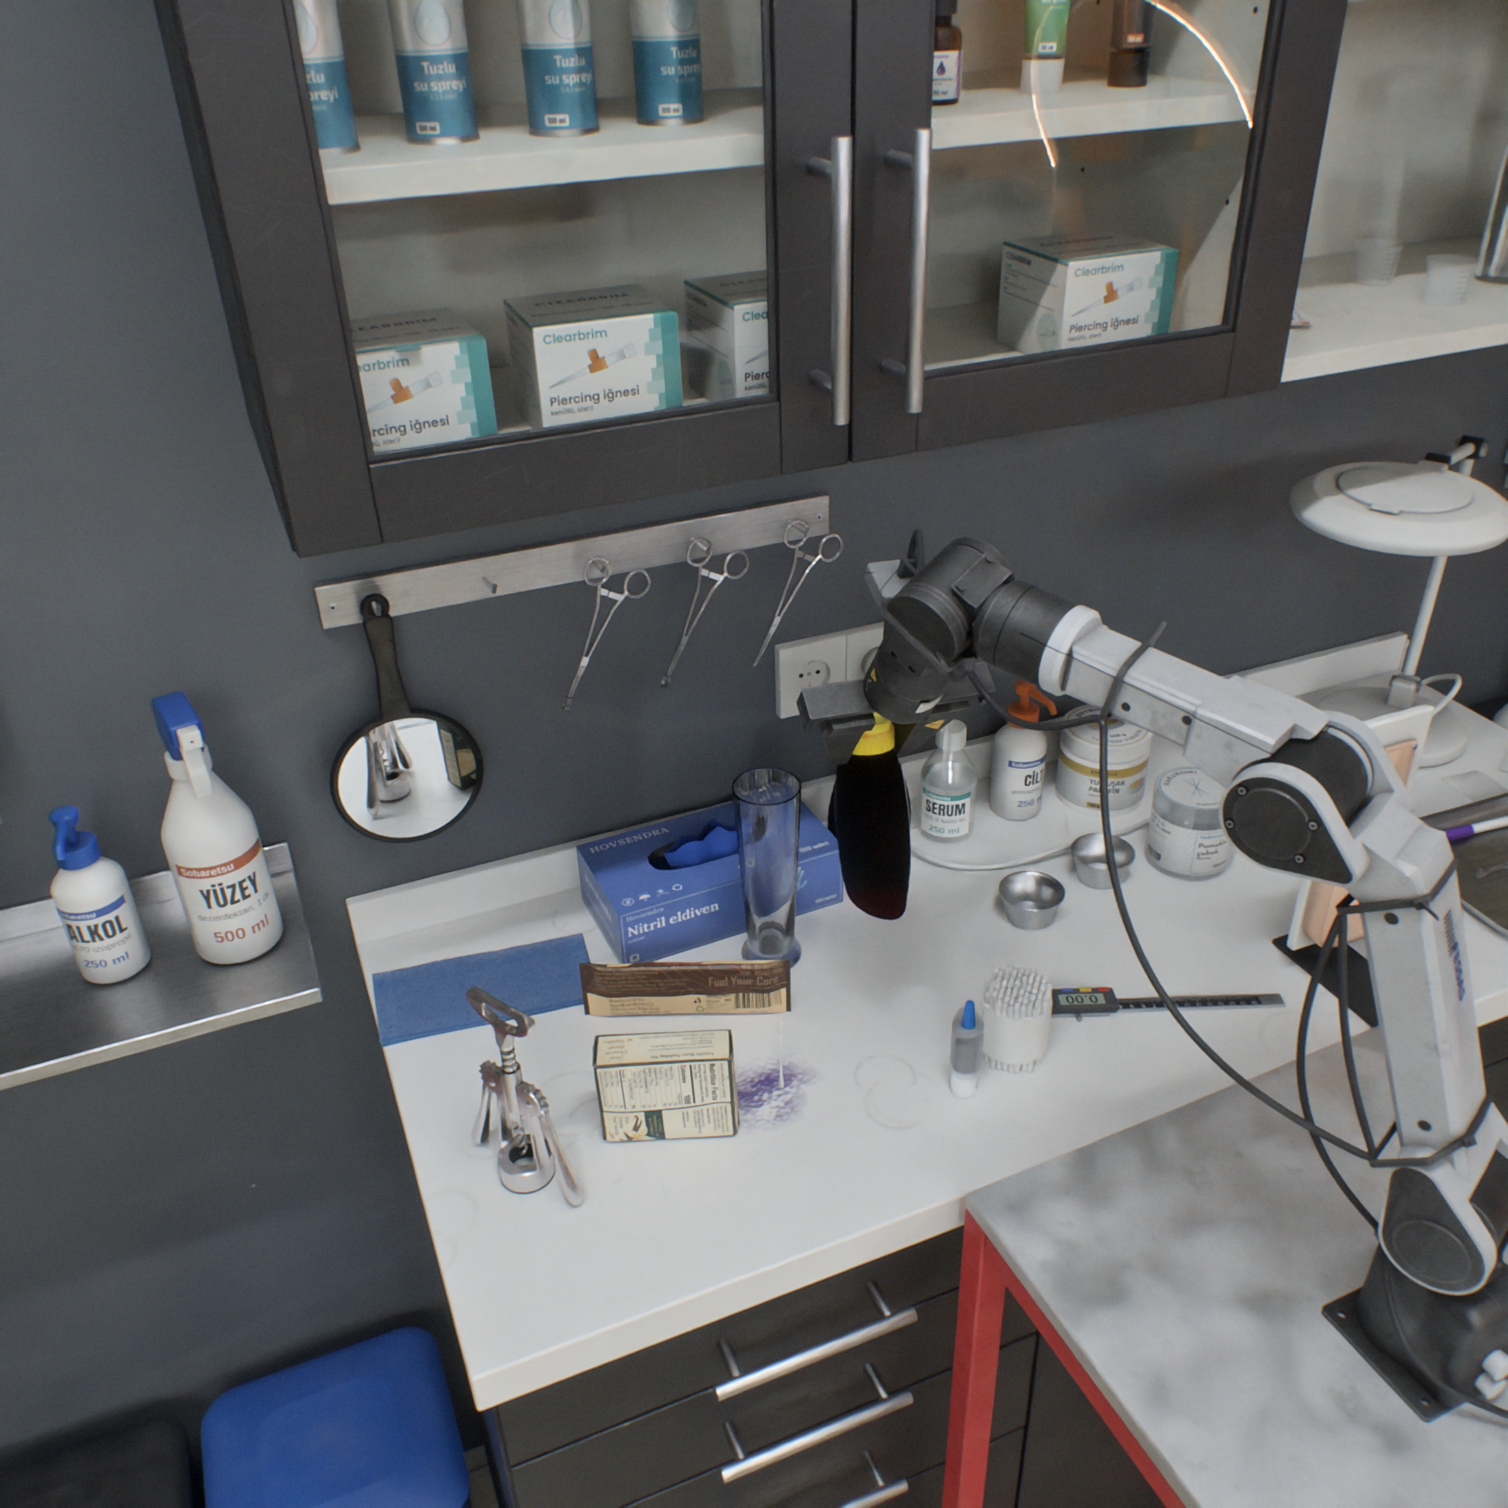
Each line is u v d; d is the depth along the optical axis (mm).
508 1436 996
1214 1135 1041
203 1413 1557
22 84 904
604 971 1188
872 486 1315
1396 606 1701
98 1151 1330
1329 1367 873
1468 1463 817
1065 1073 1146
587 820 1371
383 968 1287
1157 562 1508
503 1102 1032
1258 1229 966
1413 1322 847
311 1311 1547
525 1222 1028
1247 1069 1144
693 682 1342
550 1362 941
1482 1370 836
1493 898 1327
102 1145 1329
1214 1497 803
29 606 1063
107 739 1138
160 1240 1413
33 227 945
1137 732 1449
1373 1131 1040
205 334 1020
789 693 1381
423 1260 1578
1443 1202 782
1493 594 1765
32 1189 1321
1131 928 804
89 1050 1059
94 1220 1368
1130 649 827
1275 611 1619
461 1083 1155
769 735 1410
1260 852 765
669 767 1380
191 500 1073
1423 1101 785
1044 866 1397
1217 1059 798
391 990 1251
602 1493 1077
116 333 997
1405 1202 800
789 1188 1049
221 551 1101
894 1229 1026
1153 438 1422
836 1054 1172
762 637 1348
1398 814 768
